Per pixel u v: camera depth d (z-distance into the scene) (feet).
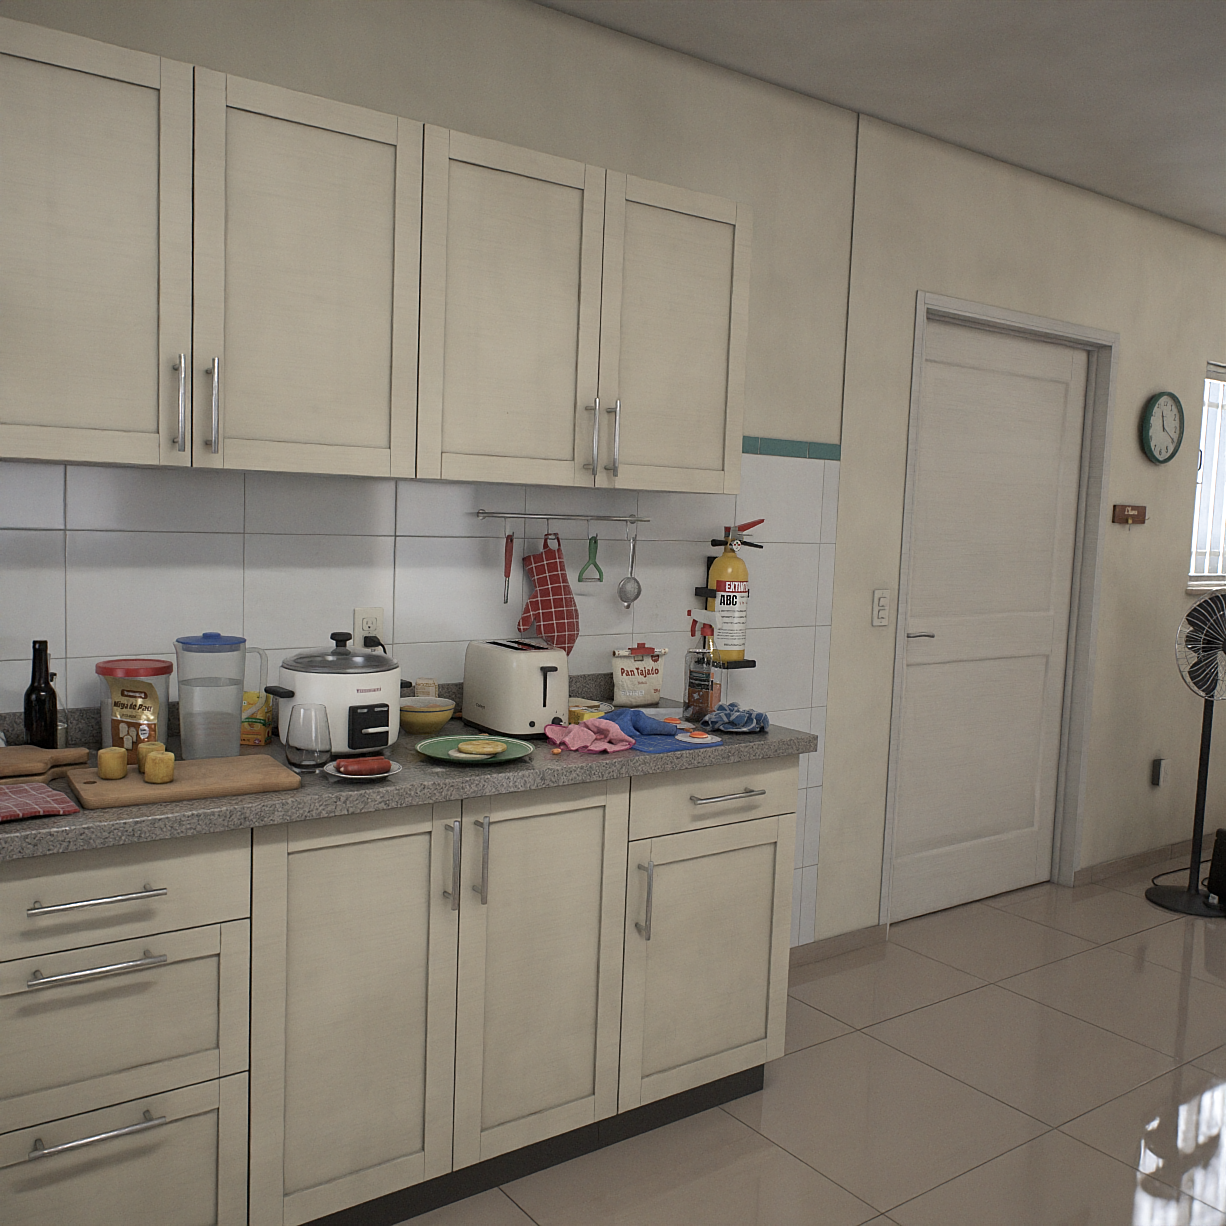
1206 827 16.924
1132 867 15.736
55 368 6.421
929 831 13.538
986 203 12.628
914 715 13.174
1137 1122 9.096
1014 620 14.110
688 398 9.101
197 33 7.688
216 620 8.109
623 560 10.167
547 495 9.635
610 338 8.575
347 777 6.753
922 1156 8.492
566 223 8.287
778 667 11.421
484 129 8.998
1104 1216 7.840
